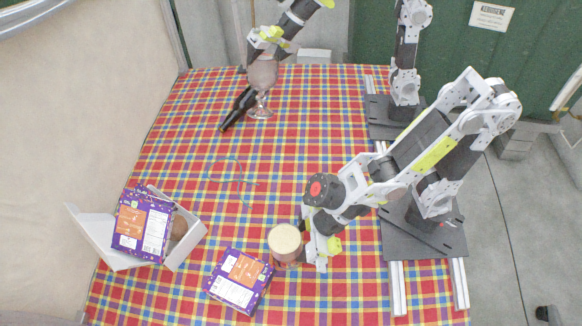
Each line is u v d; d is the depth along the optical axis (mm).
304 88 1144
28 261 489
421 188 609
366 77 1128
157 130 1043
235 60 2241
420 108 985
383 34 1229
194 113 1087
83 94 665
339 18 1900
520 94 1344
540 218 1517
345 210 578
